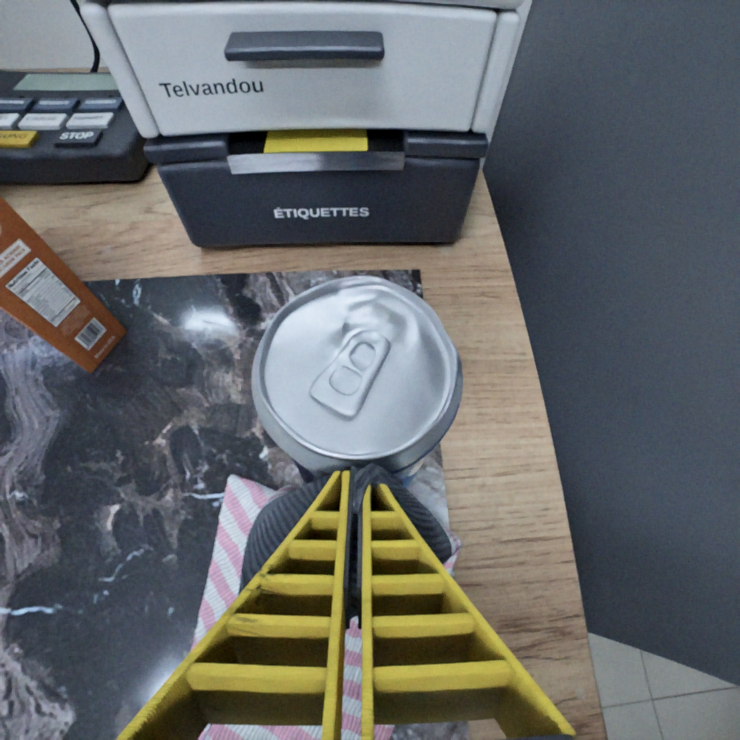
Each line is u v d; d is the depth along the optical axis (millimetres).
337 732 52
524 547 208
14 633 170
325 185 237
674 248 230
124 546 193
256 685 55
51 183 319
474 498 219
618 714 721
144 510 202
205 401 233
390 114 201
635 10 242
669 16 216
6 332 246
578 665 181
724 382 197
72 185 318
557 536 211
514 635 187
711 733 712
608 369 309
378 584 73
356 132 221
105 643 172
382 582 73
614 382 301
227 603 182
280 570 79
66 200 309
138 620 177
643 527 262
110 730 157
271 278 276
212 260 285
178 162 215
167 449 218
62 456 211
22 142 284
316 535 92
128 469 211
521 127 445
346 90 187
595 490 326
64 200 309
